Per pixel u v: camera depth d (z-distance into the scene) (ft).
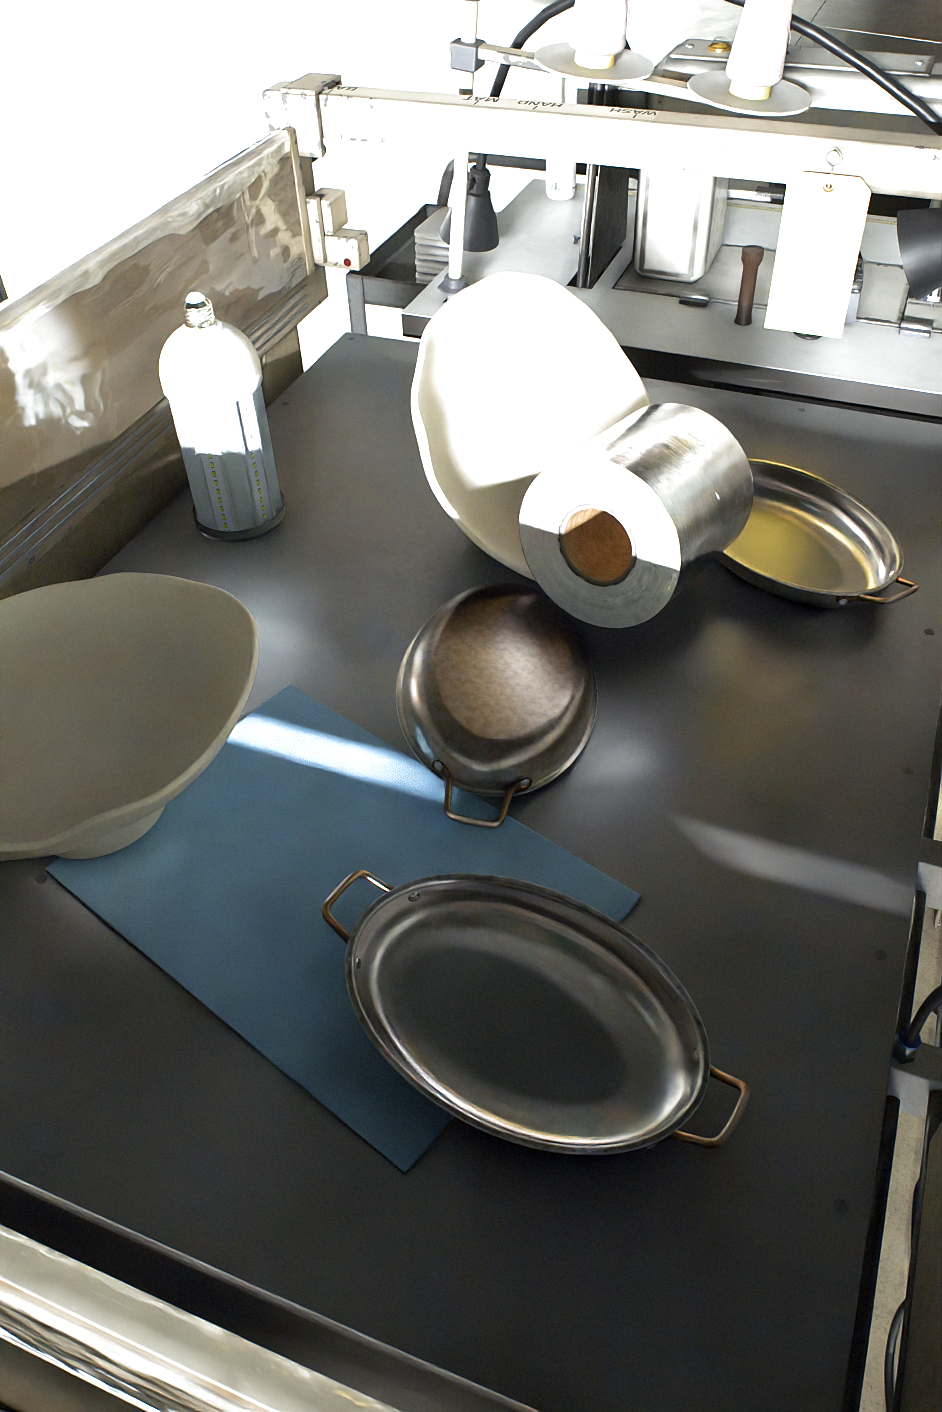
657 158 3.574
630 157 3.603
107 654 2.756
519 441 3.337
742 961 2.368
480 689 2.783
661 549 2.795
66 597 2.833
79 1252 1.376
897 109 3.960
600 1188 2.030
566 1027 2.248
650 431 2.926
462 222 4.395
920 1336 2.116
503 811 2.642
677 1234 1.966
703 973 2.351
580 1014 2.268
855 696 2.943
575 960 2.359
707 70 4.137
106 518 4.446
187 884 2.547
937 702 2.916
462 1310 1.887
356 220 12.596
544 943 2.391
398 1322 1.877
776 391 4.193
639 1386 1.794
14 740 2.548
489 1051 2.216
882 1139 2.601
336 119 3.892
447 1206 2.016
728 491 2.968
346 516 3.631
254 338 4.108
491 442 3.276
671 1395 1.783
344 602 3.305
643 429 2.937
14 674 2.730
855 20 18.526
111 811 2.165
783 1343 1.832
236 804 2.719
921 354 4.176
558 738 2.724
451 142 3.793
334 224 4.218
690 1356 1.824
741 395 4.121
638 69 3.809
